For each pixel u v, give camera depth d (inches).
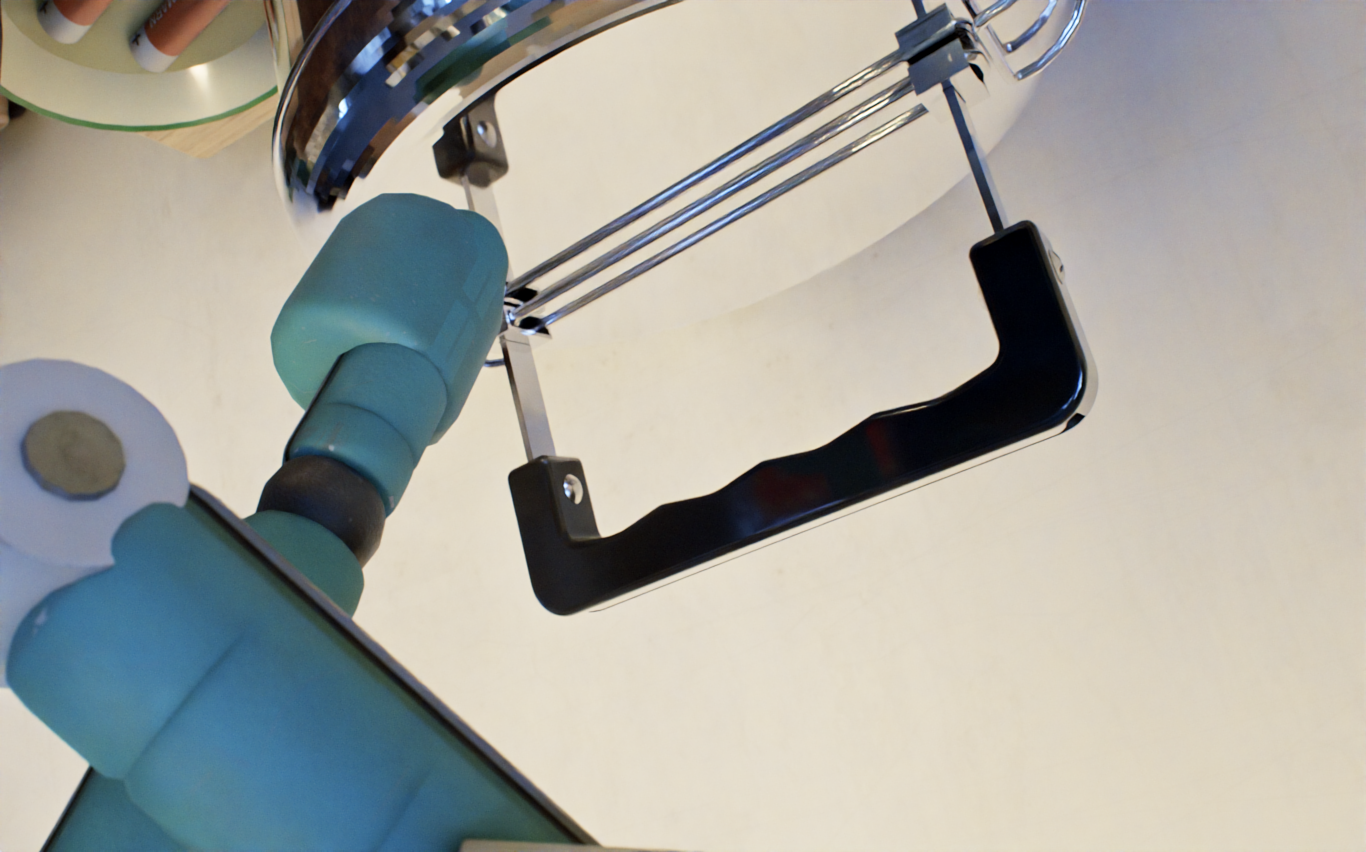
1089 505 11.85
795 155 6.93
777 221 8.23
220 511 2.38
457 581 15.18
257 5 13.53
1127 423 11.78
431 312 4.64
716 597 13.53
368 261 4.64
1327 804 10.57
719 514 7.00
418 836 2.23
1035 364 6.02
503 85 5.46
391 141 5.70
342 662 2.34
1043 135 12.52
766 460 6.88
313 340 4.59
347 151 5.81
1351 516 10.78
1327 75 11.33
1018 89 7.36
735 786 13.15
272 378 17.09
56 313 19.54
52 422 2.19
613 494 14.31
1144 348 11.80
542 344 8.54
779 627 13.15
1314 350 11.09
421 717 2.40
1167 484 11.55
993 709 12.02
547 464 7.80
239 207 17.84
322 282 4.59
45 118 20.40
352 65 5.47
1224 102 11.74
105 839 3.11
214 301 17.83
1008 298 6.13
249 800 2.14
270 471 16.87
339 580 3.90
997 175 12.69
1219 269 11.57
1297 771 10.71
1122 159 12.12
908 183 8.33
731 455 13.67
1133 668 11.47
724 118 6.47
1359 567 10.69
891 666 12.53
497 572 14.92
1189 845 11.04
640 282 8.54
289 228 17.31
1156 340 11.76
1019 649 11.98
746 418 13.64
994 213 6.31
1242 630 11.08
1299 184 11.33
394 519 15.77
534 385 8.31
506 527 14.95
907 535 12.63
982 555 12.26
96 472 2.19
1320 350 11.07
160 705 2.11
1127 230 12.01
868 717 12.58
